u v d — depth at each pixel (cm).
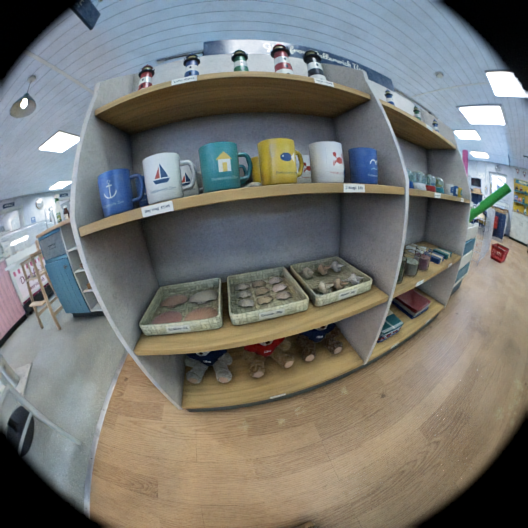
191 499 15.7
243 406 56.6
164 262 60.1
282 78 28.2
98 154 27.0
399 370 56.7
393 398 45.2
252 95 36.3
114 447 25.9
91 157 24.6
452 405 24.9
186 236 58.8
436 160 60.5
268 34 72.0
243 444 40.9
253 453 37.2
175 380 52.2
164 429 43.1
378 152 39.0
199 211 56.9
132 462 23.1
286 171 31.5
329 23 48.8
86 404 39.5
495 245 106.2
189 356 60.8
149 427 42.0
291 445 39.2
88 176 24.8
